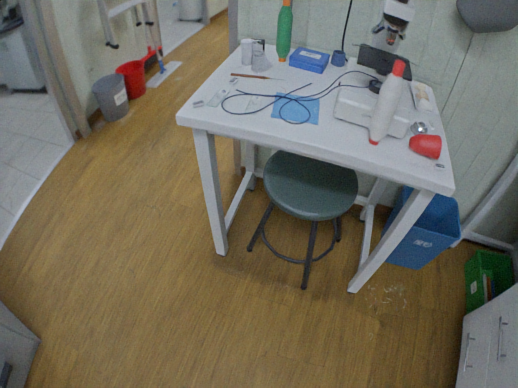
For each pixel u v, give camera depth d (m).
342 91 0.607
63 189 1.436
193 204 1.407
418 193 0.628
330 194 0.883
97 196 1.415
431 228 1.224
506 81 0.662
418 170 0.560
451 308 1.101
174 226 1.331
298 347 1.030
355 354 1.008
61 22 1.141
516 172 0.802
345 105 0.594
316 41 0.857
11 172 1.512
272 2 0.786
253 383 0.940
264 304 1.133
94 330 1.005
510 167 0.826
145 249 1.252
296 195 0.877
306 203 0.861
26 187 1.436
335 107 0.613
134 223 1.329
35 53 1.091
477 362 0.694
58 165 1.548
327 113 0.653
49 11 0.976
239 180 1.504
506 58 0.603
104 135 1.706
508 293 0.677
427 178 0.548
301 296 1.157
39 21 0.979
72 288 1.103
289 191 0.884
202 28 2.794
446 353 0.975
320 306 1.132
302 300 1.147
